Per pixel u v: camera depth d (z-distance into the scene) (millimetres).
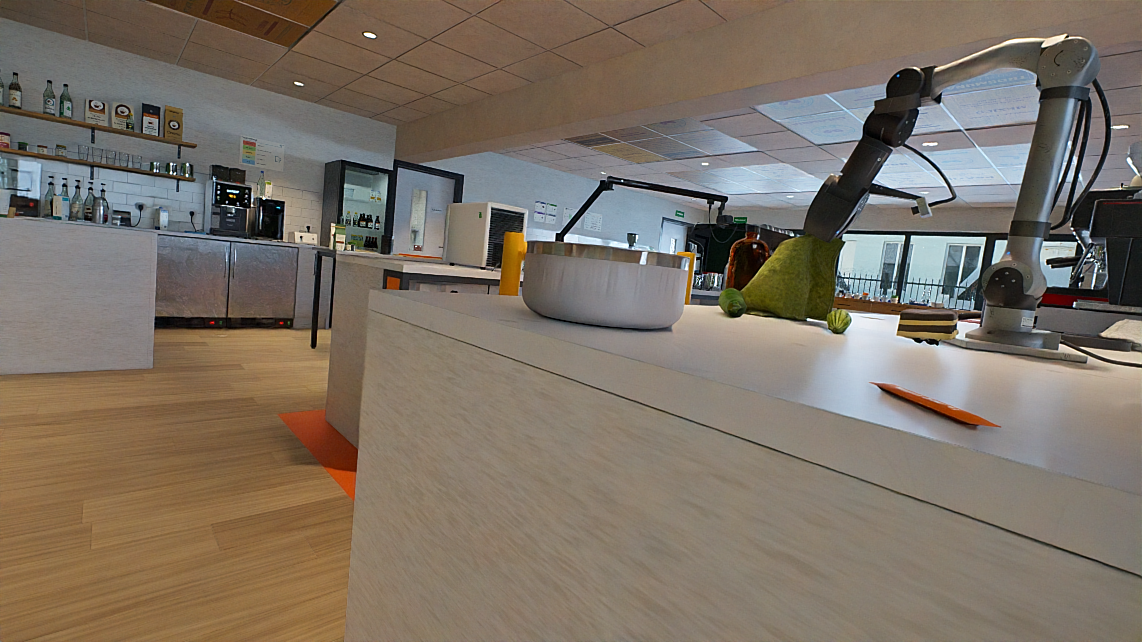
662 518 355
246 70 4920
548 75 4208
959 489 232
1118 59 2991
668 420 353
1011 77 3386
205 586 1389
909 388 377
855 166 1037
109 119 4742
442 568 578
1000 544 222
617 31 3313
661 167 7276
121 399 2762
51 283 3041
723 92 3063
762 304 1109
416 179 6888
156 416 2572
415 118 6031
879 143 1010
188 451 2212
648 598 363
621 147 6406
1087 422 321
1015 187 6250
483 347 524
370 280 2353
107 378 3097
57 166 4560
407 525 645
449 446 572
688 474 340
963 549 232
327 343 4873
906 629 247
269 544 1609
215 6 3604
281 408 2892
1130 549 194
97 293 3181
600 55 3709
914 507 246
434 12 3320
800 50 2725
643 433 369
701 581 331
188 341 4326
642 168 7482
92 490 1814
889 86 993
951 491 235
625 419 382
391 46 3954
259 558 1534
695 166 6976
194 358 3788
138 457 2105
